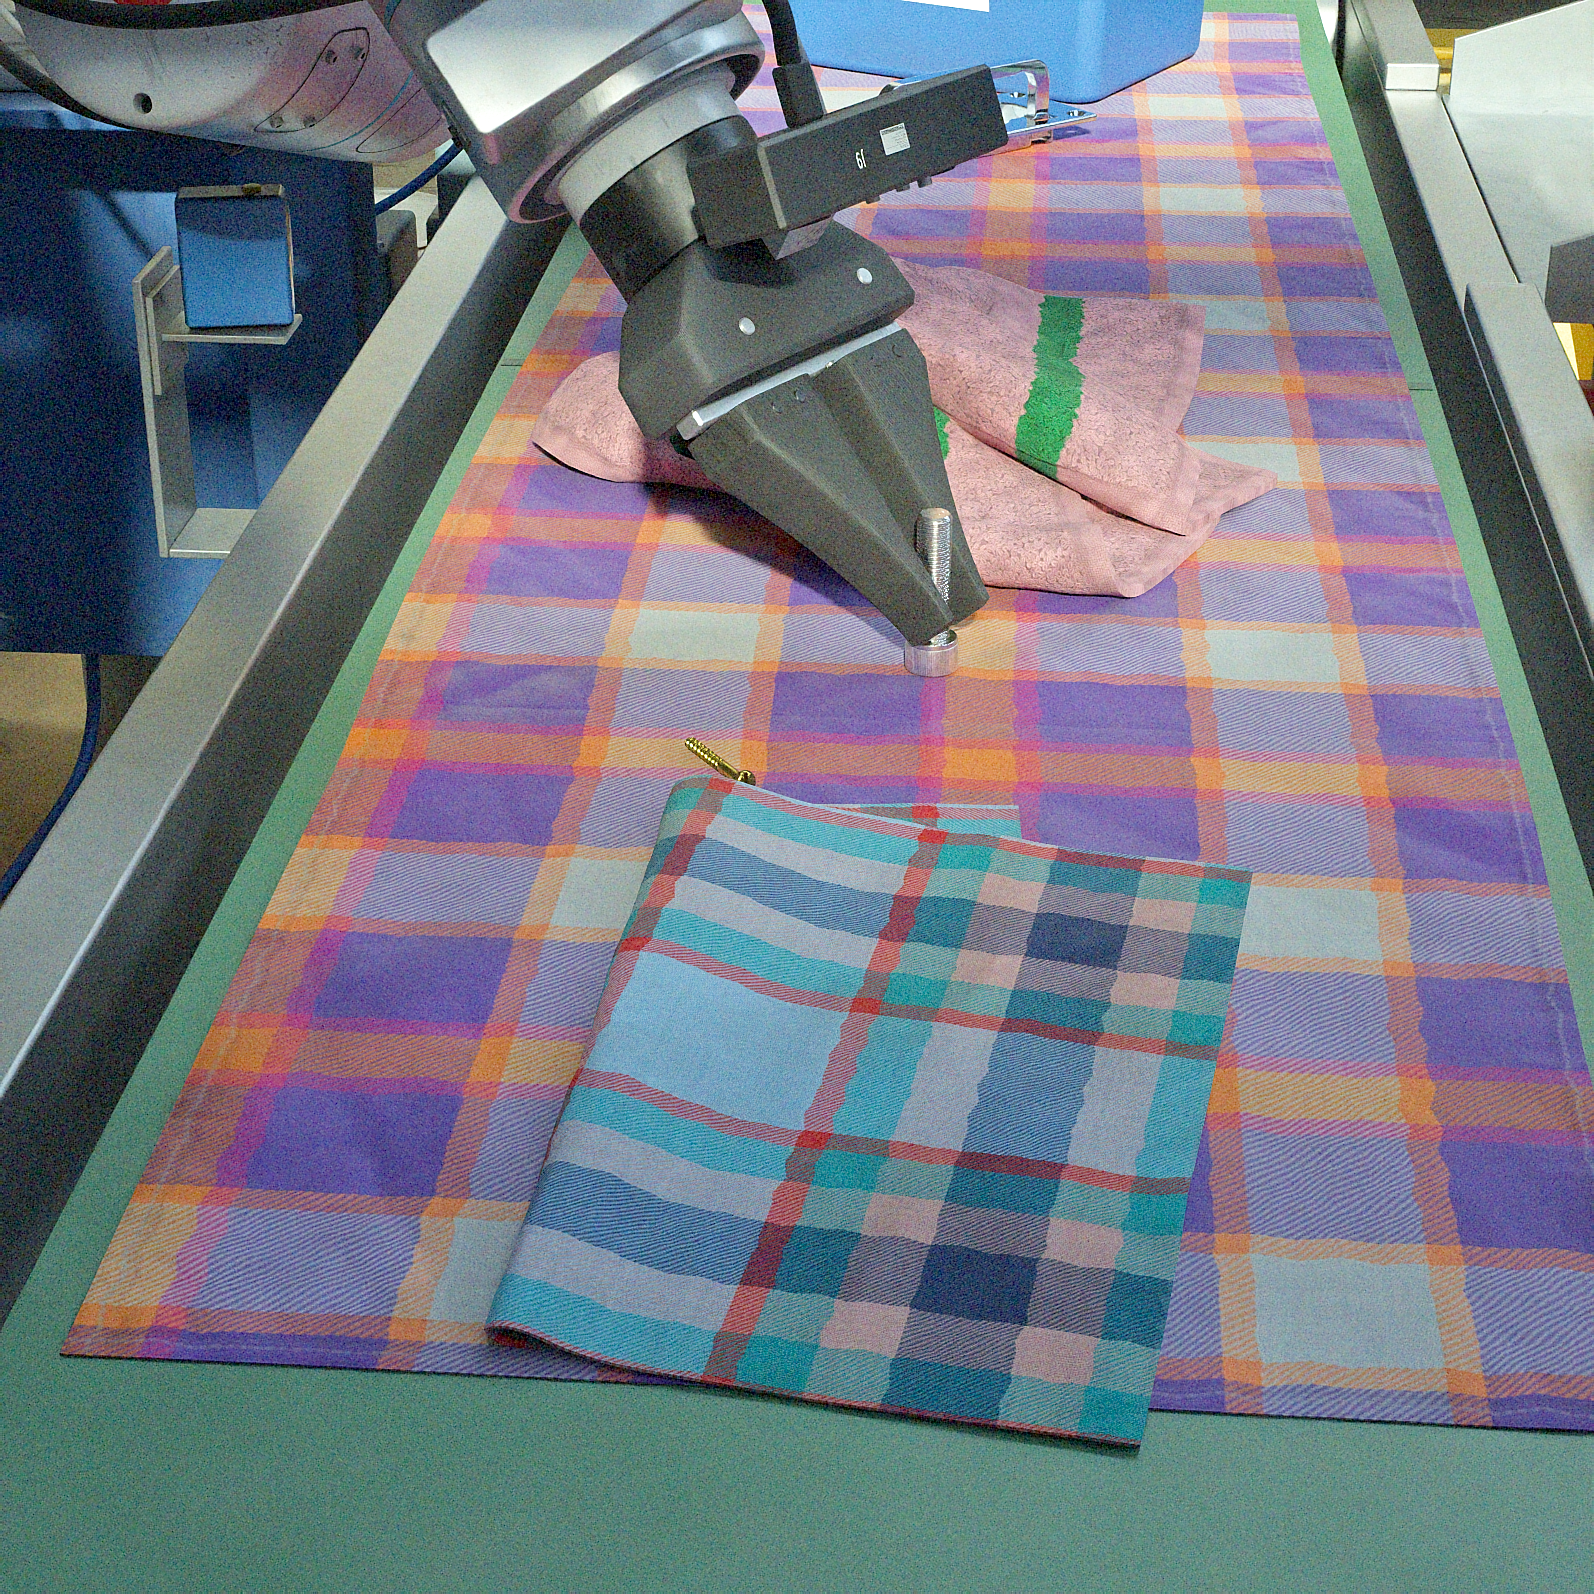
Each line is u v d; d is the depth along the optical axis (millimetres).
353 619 1108
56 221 1613
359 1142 742
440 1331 675
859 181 906
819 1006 793
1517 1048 780
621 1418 649
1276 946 827
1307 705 962
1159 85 1664
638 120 944
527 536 1086
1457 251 1405
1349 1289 689
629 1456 638
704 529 1093
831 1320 674
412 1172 730
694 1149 730
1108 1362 662
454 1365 664
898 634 1011
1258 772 920
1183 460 1090
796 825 874
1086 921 834
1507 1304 683
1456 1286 690
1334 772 920
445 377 1263
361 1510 623
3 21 1495
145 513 1684
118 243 1615
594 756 930
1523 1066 772
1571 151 1558
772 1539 615
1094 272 1362
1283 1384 658
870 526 950
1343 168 1519
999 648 1000
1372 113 1718
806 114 908
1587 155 1551
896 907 840
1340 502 1116
